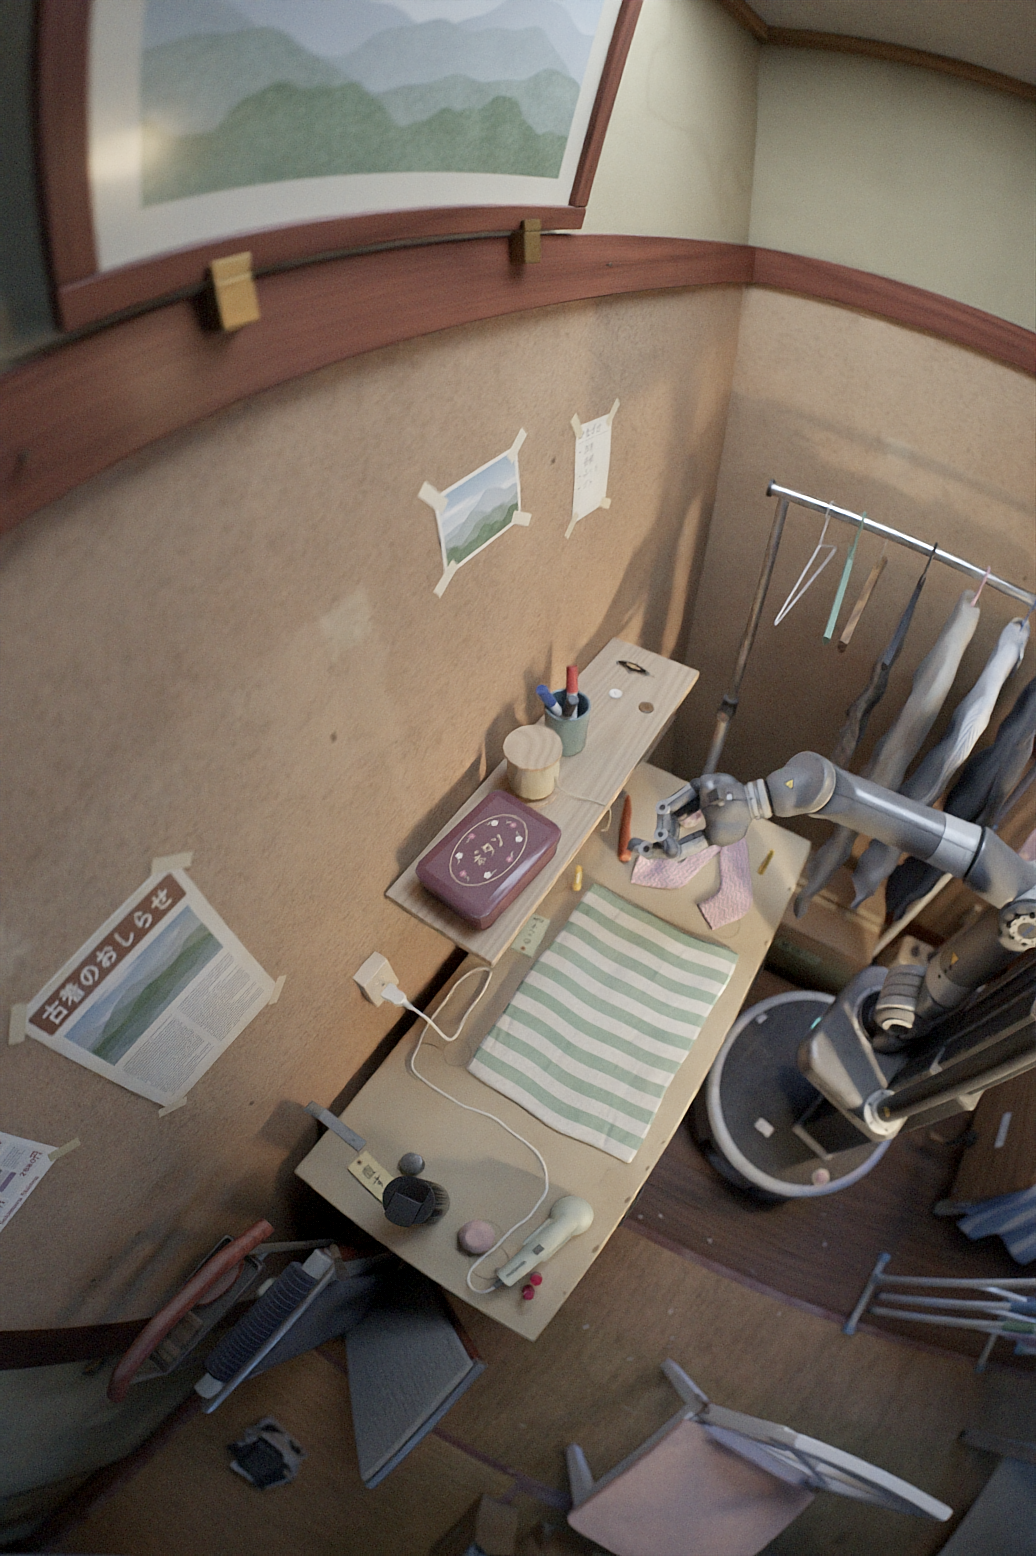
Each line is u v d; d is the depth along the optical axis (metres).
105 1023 0.465
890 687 1.433
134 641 0.369
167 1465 0.830
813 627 1.469
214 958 0.576
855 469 1.124
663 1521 0.590
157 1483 0.771
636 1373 1.142
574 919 1.193
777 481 1.261
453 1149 0.928
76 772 0.366
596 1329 1.239
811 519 1.275
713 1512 0.590
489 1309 0.749
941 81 0.394
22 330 0.199
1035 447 0.824
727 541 1.454
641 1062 1.009
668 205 0.618
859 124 0.564
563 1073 1.004
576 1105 0.966
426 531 0.586
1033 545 0.957
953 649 0.884
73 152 0.127
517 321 0.530
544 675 0.985
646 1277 1.331
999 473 0.914
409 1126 0.954
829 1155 1.280
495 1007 1.094
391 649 0.628
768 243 0.867
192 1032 0.584
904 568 1.205
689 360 0.915
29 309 0.194
